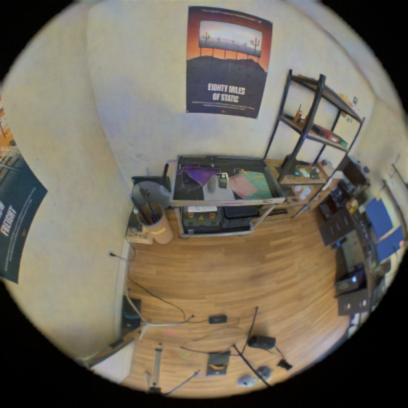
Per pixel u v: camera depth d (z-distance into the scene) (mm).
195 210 1189
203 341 544
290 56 440
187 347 474
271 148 1118
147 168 1284
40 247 233
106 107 760
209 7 236
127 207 1436
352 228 709
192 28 385
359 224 613
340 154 1066
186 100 806
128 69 570
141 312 758
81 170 679
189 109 861
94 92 631
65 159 511
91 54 369
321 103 658
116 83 631
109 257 901
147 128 961
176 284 1062
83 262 552
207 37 441
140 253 1284
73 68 314
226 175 1008
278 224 1576
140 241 1321
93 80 551
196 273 1166
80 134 622
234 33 399
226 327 672
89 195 771
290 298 787
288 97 714
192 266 1224
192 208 1203
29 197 228
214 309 852
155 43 454
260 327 599
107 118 835
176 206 837
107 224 983
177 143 1089
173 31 396
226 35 419
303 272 995
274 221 1617
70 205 556
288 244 1336
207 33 416
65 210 503
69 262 419
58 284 241
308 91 620
